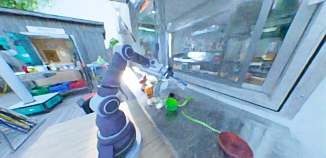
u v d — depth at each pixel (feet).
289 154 0.583
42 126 4.548
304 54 0.645
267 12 0.817
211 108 1.080
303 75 0.669
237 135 0.727
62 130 1.437
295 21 0.738
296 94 0.716
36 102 5.266
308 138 0.795
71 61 18.261
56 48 16.562
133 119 1.612
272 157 0.571
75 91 8.921
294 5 1.276
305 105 0.767
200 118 0.928
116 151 0.814
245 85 1.128
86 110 4.217
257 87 1.037
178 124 0.863
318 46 0.594
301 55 0.655
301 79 0.680
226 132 0.703
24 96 5.002
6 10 7.773
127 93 7.953
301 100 0.772
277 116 0.923
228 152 0.572
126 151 0.897
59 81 9.016
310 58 0.628
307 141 0.804
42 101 5.356
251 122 0.849
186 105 1.162
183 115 0.982
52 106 5.901
